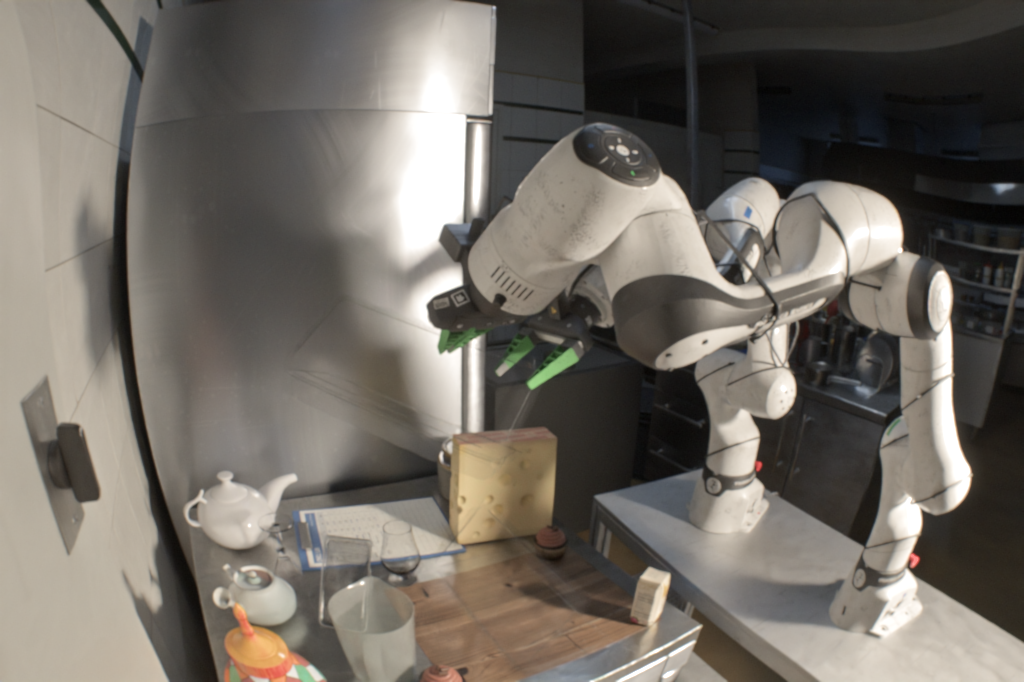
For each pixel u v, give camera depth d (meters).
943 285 0.493
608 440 2.415
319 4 0.999
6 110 0.171
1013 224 4.507
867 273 0.564
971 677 0.580
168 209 0.948
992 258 6.483
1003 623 1.489
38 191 0.201
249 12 0.923
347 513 1.133
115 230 0.969
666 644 0.754
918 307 0.509
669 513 1.238
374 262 1.197
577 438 2.318
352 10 1.040
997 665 0.599
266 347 1.114
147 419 0.993
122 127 0.901
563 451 2.293
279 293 1.108
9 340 0.167
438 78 1.176
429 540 1.060
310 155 1.080
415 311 1.266
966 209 4.854
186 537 1.070
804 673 0.631
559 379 2.206
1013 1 2.193
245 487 0.994
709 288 0.438
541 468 1.078
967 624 0.662
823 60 4.316
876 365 1.916
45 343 0.211
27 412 0.175
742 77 5.365
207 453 1.080
